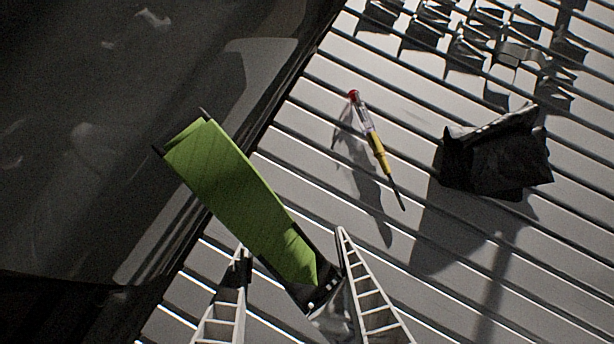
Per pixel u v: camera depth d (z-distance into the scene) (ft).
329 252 1.391
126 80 1.181
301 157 1.493
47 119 1.033
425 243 1.455
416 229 1.429
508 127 1.435
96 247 1.352
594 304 1.378
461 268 1.395
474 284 1.380
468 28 1.665
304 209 1.439
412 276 1.381
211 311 0.522
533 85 1.633
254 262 1.407
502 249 1.421
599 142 1.568
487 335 1.331
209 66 1.492
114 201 1.333
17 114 0.981
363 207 1.485
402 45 1.663
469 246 1.419
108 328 2.656
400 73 1.622
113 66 1.133
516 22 1.725
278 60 2.074
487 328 1.338
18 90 0.971
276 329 1.308
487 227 1.443
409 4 1.728
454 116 1.577
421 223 1.437
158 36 1.223
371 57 1.639
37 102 1.007
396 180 1.482
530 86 1.631
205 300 1.325
